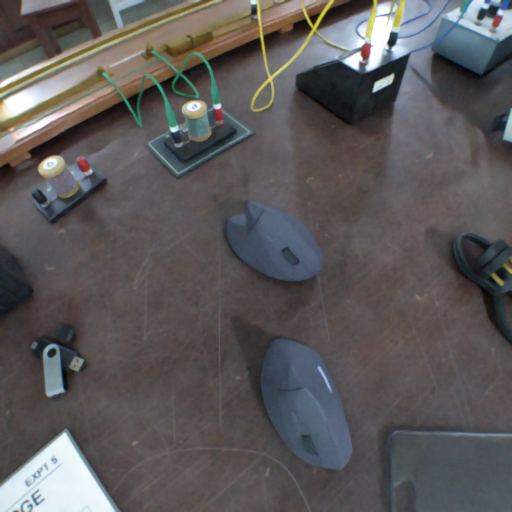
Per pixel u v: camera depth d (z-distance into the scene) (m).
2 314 0.342
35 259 0.384
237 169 0.443
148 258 0.380
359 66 0.415
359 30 0.626
